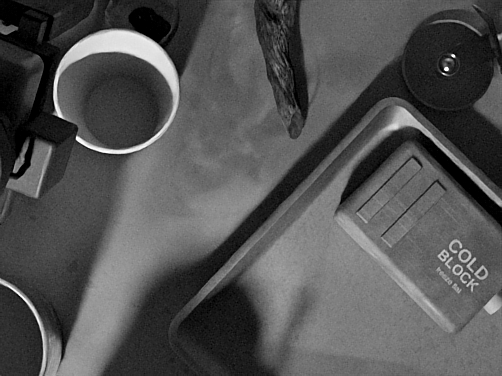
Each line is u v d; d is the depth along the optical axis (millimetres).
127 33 828
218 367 918
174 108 825
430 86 943
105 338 920
